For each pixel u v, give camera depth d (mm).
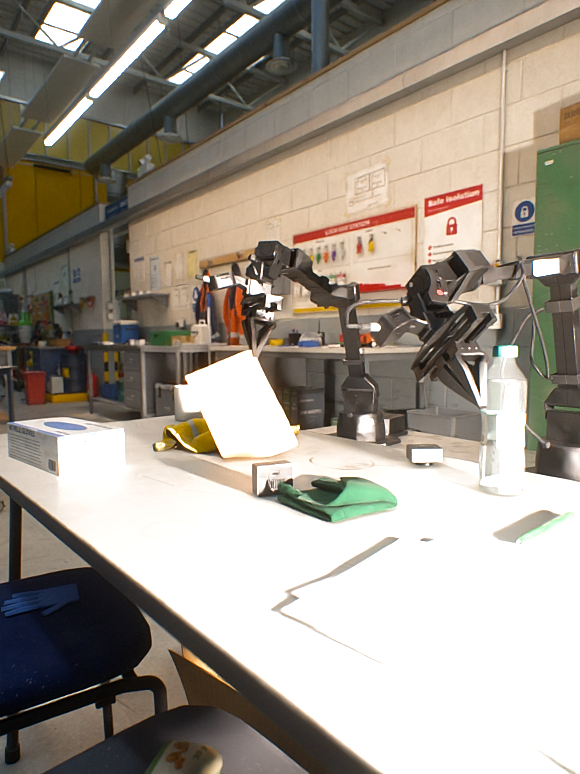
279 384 4246
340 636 408
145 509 725
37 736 1308
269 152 4622
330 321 4268
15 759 1227
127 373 5934
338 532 634
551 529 636
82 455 925
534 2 2875
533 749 297
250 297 1044
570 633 407
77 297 9144
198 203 5776
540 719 317
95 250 8325
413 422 3192
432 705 335
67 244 9073
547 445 1020
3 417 5229
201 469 945
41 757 1242
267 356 3873
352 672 368
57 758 1239
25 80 14517
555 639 399
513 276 884
